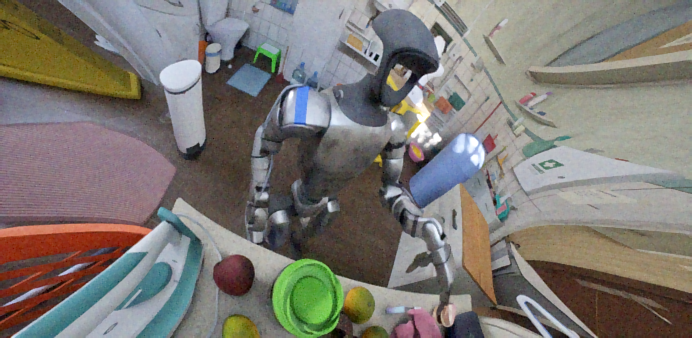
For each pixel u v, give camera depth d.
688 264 1.664
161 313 0.194
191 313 0.212
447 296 0.308
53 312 0.122
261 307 0.297
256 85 1.851
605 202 1.099
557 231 1.981
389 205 0.506
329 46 1.816
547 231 2.034
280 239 0.647
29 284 0.390
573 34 1.361
